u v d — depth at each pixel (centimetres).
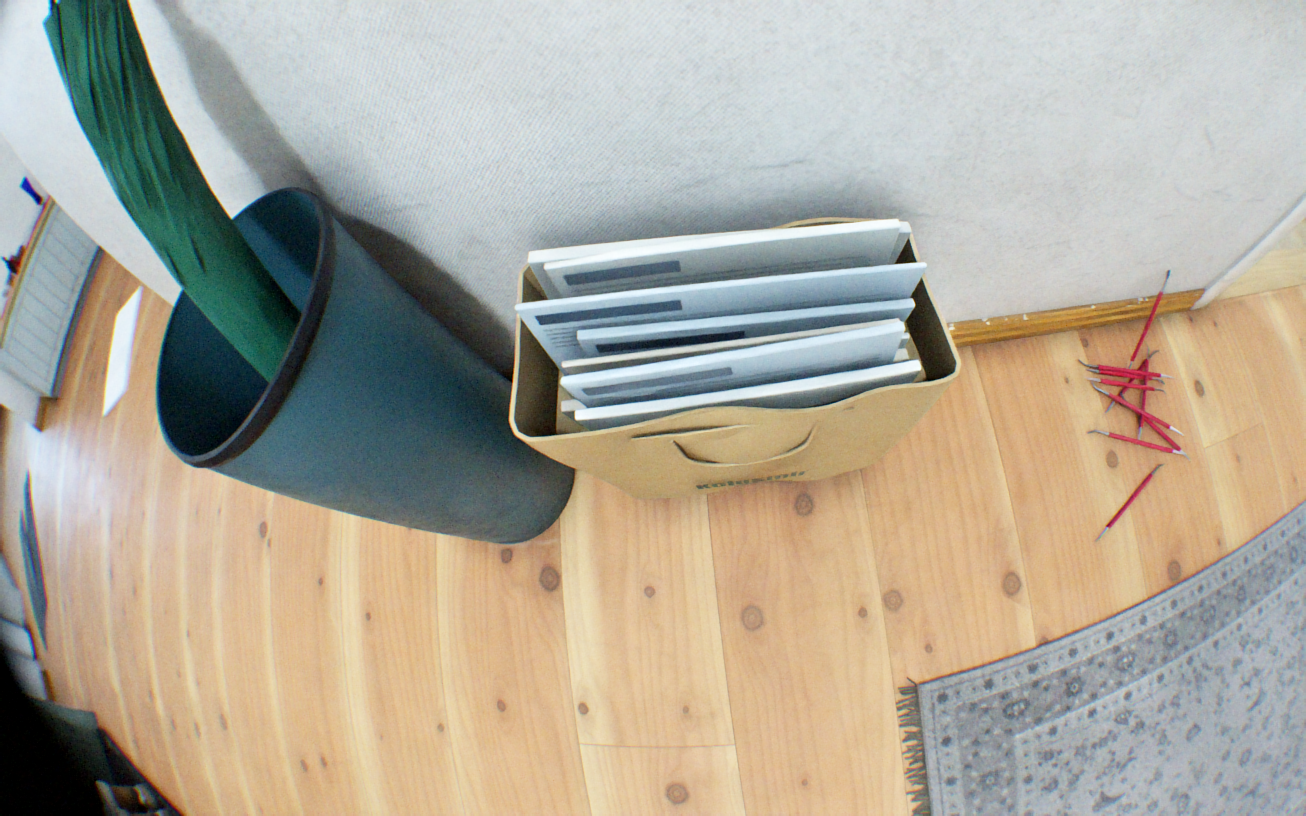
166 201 13.3
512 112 28.0
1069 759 39.9
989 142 35.2
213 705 32.8
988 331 65.9
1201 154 36.6
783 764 43.6
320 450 22.4
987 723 44.3
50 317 53.1
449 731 42.6
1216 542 52.1
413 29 21.1
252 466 18.5
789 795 41.4
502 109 27.6
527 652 49.5
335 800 31.7
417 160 29.5
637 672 49.2
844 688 48.3
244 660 40.3
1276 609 43.9
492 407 41.8
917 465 61.3
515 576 54.2
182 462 55.7
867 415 38.0
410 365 29.9
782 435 35.1
